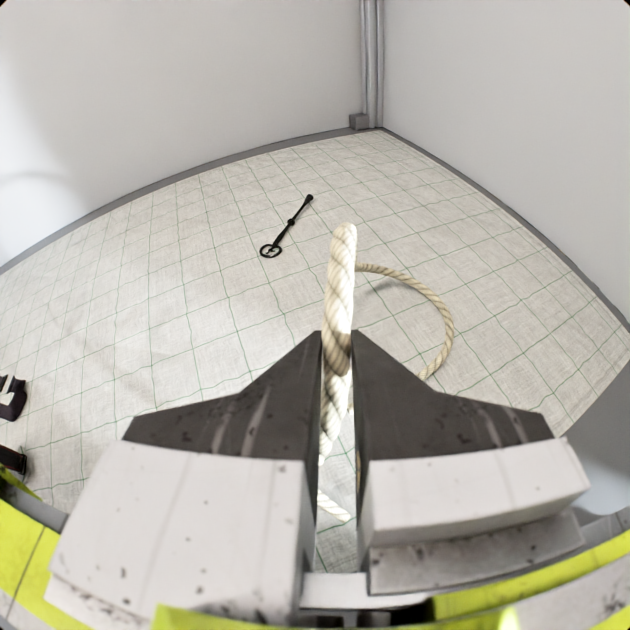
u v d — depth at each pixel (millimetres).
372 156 559
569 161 285
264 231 427
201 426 52
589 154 251
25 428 258
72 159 465
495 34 272
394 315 317
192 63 439
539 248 366
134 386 290
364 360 78
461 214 420
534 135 319
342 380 96
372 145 596
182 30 377
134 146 519
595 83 189
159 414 55
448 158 521
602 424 210
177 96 481
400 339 299
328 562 183
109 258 440
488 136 402
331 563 183
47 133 394
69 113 393
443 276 345
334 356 93
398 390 62
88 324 353
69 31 270
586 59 179
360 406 61
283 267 377
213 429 51
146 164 562
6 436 249
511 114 337
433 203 441
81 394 286
